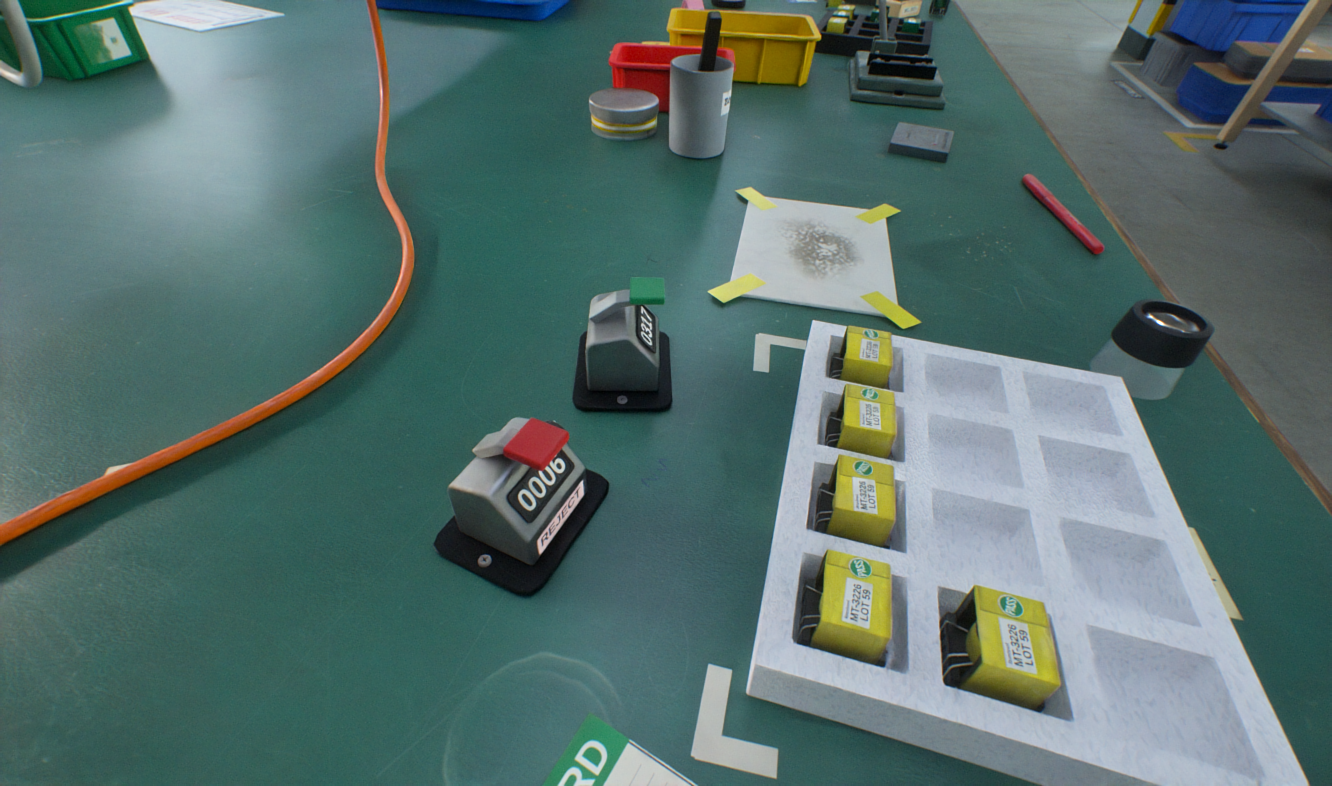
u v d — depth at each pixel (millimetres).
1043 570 264
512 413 363
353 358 389
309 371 384
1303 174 2601
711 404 374
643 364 359
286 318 424
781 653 233
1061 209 570
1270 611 285
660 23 1103
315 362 391
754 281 471
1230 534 316
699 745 234
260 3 1098
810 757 233
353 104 742
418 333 416
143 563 284
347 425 351
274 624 264
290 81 795
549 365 396
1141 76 3651
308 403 364
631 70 723
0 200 531
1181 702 246
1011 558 291
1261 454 358
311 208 543
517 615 271
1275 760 214
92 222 511
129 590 274
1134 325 378
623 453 343
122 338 402
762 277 477
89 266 463
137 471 315
